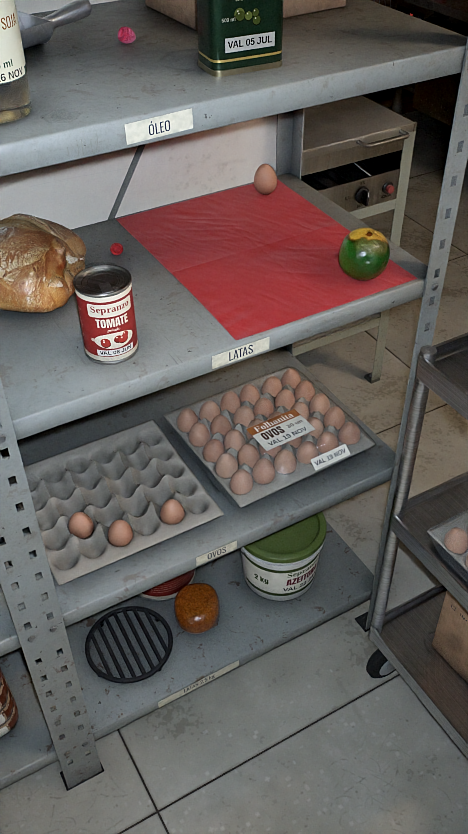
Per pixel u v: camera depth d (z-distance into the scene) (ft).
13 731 4.973
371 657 5.605
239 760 5.324
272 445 4.788
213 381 5.584
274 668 5.838
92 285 3.369
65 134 2.662
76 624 5.557
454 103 10.986
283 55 3.229
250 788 5.185
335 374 8.440
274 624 5.544
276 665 5.856
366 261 3.868
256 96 2.941
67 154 2.706
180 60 3.192
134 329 3.520
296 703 5.629
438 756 5.335
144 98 2.876
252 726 5.503
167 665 5.311
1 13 2.491
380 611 5.294
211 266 4.146
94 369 3.502
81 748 4.970
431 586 6.375
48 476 4.833
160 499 4.713
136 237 4.384
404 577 6.444
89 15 3.687
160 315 3.814
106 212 4.603
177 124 2.845
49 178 4.311
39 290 3.717
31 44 3.254
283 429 4.894
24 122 2.714
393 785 5.192
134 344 3.554
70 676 4.462
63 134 2.659
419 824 5.008
